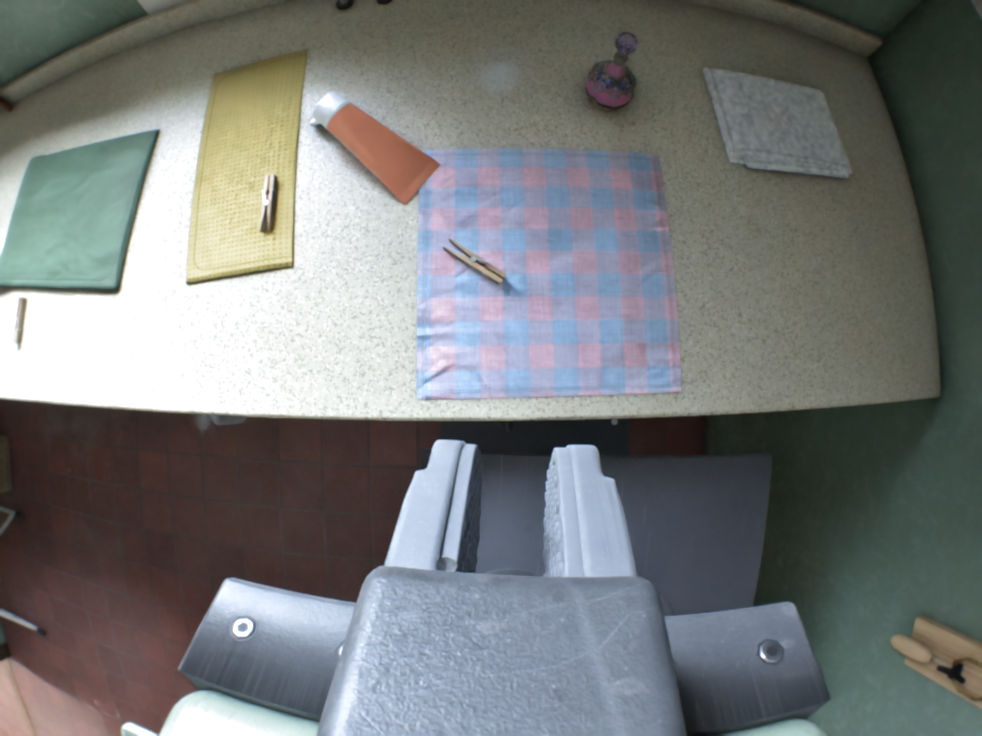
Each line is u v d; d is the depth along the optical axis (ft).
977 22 0.914
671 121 1.641
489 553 1.691
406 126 1.625
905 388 1.551
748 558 1.689
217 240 1.570
